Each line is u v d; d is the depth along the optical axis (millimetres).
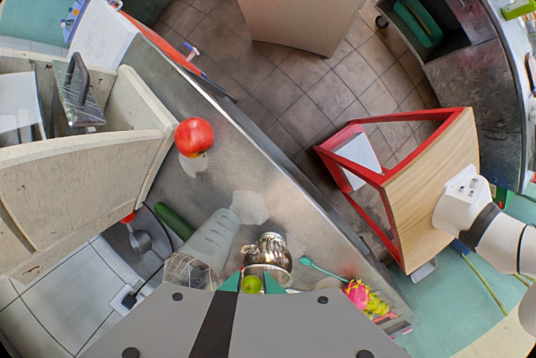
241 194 272
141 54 204
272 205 271
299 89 936
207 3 746
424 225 251
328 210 940
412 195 235
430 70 536
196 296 57
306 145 1050
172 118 214
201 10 772
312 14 471
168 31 843
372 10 625
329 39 629
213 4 750
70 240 97
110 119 206
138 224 355
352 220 1189
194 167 267
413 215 247
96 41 201
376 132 949
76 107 74
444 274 669
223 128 239
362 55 786
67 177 70
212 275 144
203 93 225
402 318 435
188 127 185
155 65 211
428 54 522
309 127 1010
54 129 88
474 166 176
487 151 387
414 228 257
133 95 186
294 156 1084
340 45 789
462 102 441
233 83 969
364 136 748
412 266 296
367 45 751
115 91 186
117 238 303
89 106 91
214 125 239
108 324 130
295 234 286
